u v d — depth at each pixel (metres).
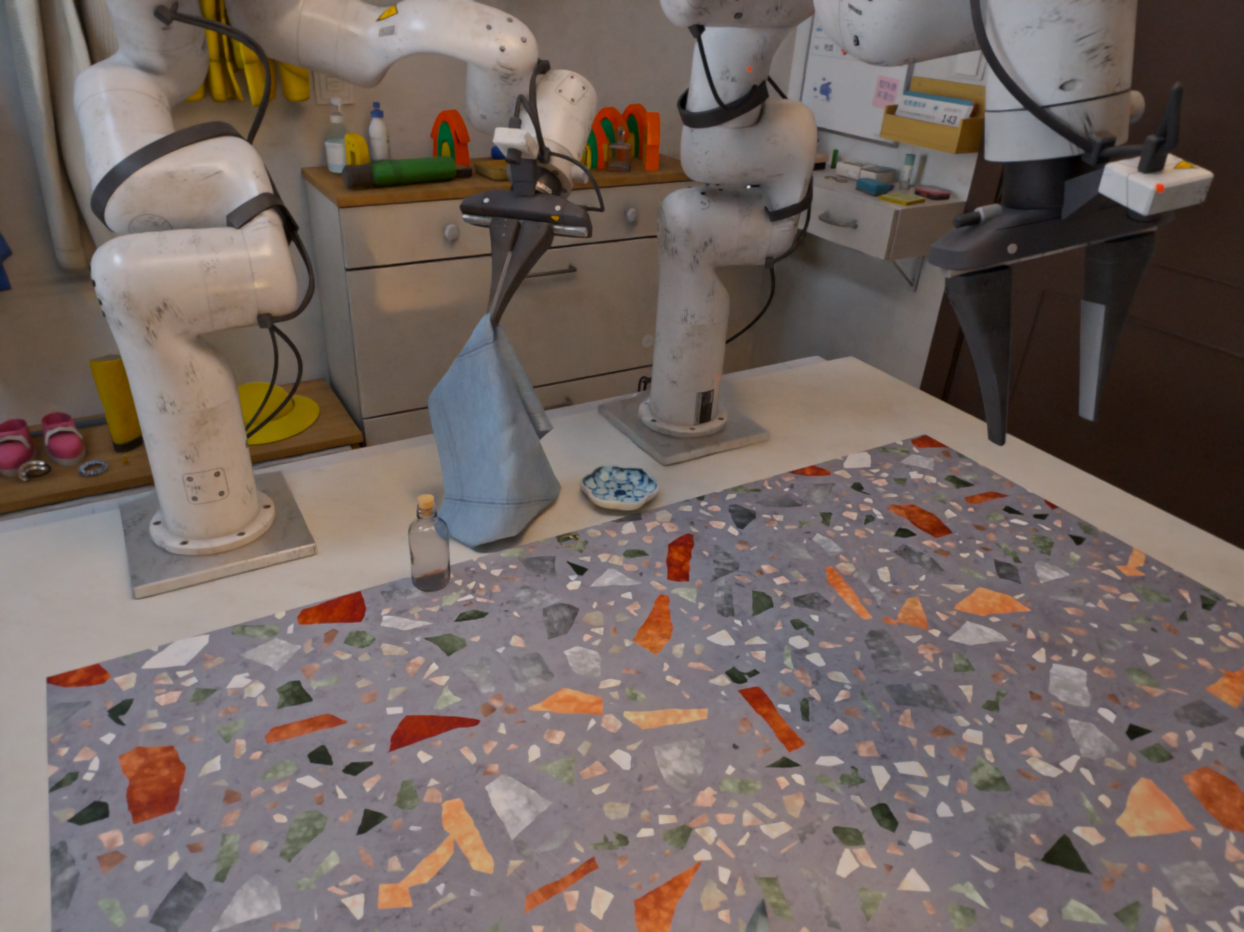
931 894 0.607
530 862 0.615
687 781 0.682
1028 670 0.811
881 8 0.524
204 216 0.839
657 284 2.196
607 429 1.210
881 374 1.422
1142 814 0.674
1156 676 0.811
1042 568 0.956
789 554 0.959
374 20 0.927
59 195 1.657
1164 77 1.641
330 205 1.789
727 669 0.795
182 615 0.833
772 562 0.944
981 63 1.950
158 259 0.770
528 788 0.670
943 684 0.790
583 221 0.920
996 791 0.687
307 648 0.796
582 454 1.144
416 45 0.903
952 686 0.788
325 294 2.020
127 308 0.767
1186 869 0.633
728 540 0.977
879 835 0.647
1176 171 0.448
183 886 0.589
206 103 1.804
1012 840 0.648
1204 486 1.735
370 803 0.652
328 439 1.908
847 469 1.132
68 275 1.823
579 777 0.681
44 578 0.873
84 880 0.590
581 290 2.092
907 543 0.987
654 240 2.130
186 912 0.573
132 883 0.589
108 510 0.989
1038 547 0.992
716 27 0.913
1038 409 2.018
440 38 0.896
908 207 1.979
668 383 1.153
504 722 0.728
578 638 0.823
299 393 2.103
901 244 2.019
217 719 0.718
